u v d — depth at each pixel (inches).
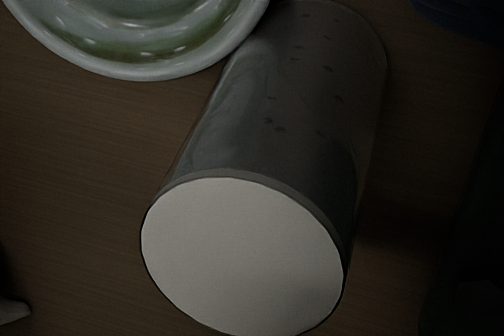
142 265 13.40
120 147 12.30
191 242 7.46
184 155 7.71
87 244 13.57
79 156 12.66
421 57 10.03
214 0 10.05
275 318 7.59
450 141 10.47
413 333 12.25
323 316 7.43
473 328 11.05
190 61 10.09
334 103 8.24
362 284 12.10
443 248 10.93
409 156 10.77
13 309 14.53
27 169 13.16
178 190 7.24
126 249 13.33
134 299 13.86
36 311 14.86
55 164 12.90
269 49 8.99
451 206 10.94
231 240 7.29
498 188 9.88
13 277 14.60
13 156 13.11
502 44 3.60
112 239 13.32
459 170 10.64
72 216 13.36
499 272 10.47
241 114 7.86
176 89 11.44
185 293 7.81
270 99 8.01
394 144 10.75
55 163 12.89
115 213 13.01
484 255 10.42
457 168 10.63
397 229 11.41
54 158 12.85
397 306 12.09
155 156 12.16
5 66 12.24
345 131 8.05
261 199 6.96
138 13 10.57
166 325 13.93
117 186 12.71
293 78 8.37
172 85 11.43
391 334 12.40
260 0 9.34
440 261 10.92
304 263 7.15
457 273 10.69
